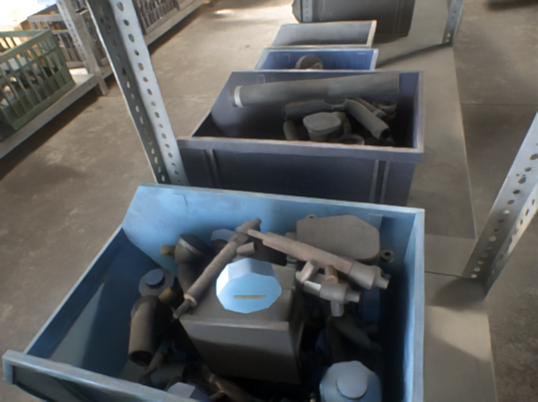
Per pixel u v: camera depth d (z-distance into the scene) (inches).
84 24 62.25
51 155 55.40
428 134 39.27
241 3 102.94
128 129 58.22
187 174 28.39
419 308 14.45
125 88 21.32
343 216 17.86
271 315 14.08
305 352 21.16
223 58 74.90
